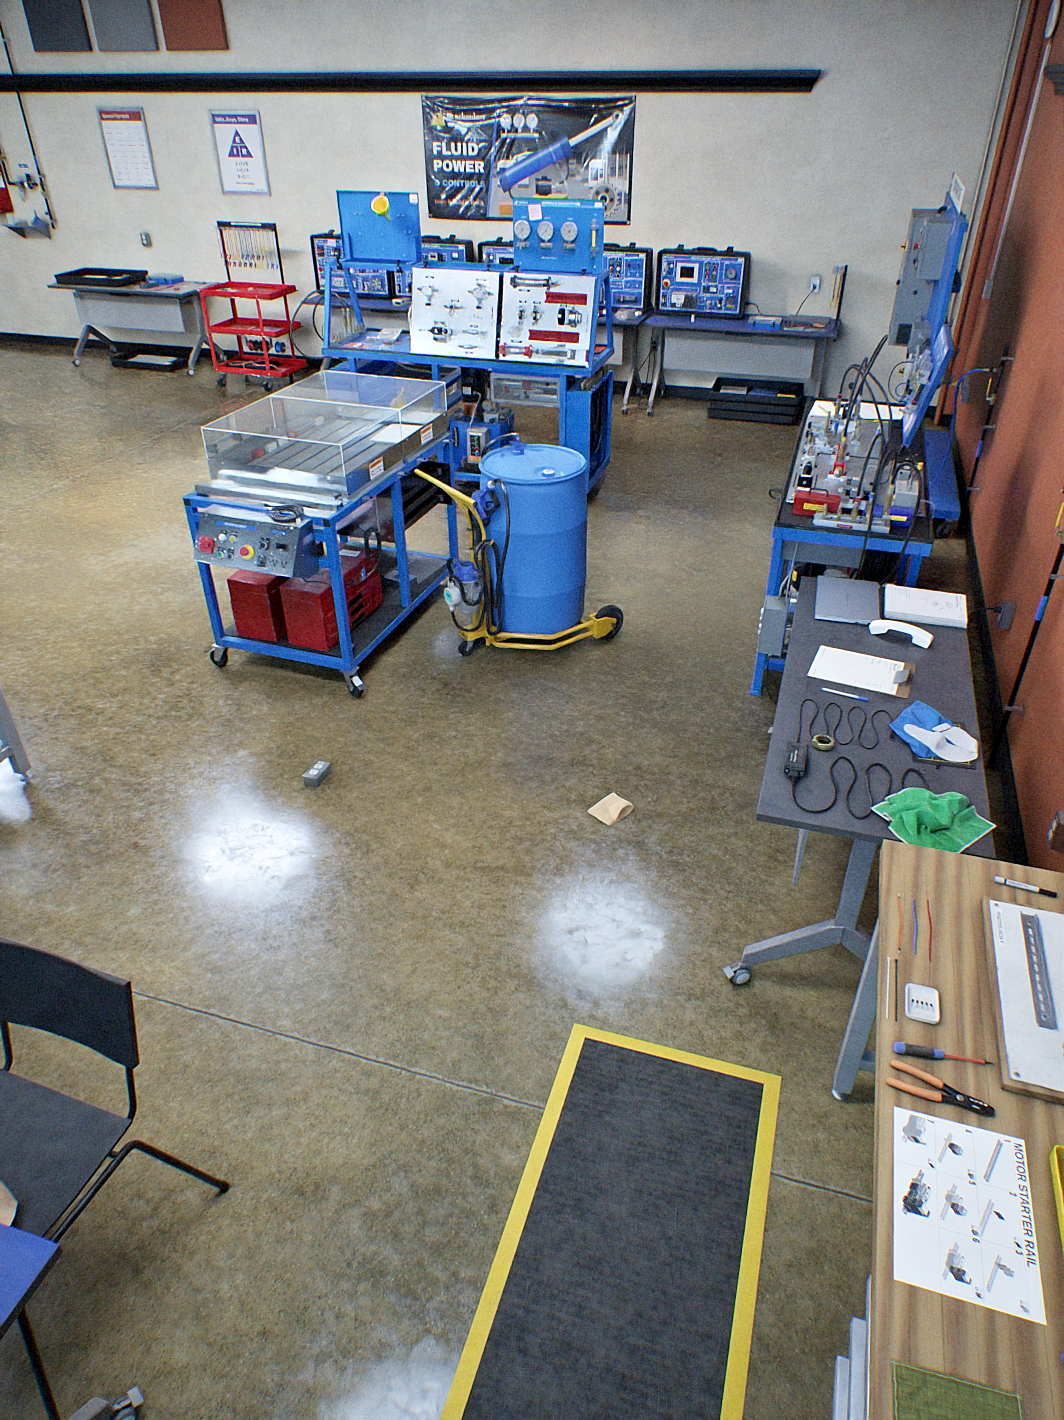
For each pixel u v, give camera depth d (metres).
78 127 8.808
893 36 6.673
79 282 9.035
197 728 4.168
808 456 4.198
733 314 7.697
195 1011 2.901
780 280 7.723
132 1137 2.556
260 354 9.497
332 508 3.962
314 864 3.443
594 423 6.507
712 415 7.923
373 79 7.757
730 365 7.706
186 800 3.752
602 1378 2.069
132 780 3.860
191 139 8.551
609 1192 2.414
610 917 3.222
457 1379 2.075
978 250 7.042
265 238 8.840
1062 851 2.909
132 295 9.156
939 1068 1.702
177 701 4.350
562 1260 2.275
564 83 7.403
